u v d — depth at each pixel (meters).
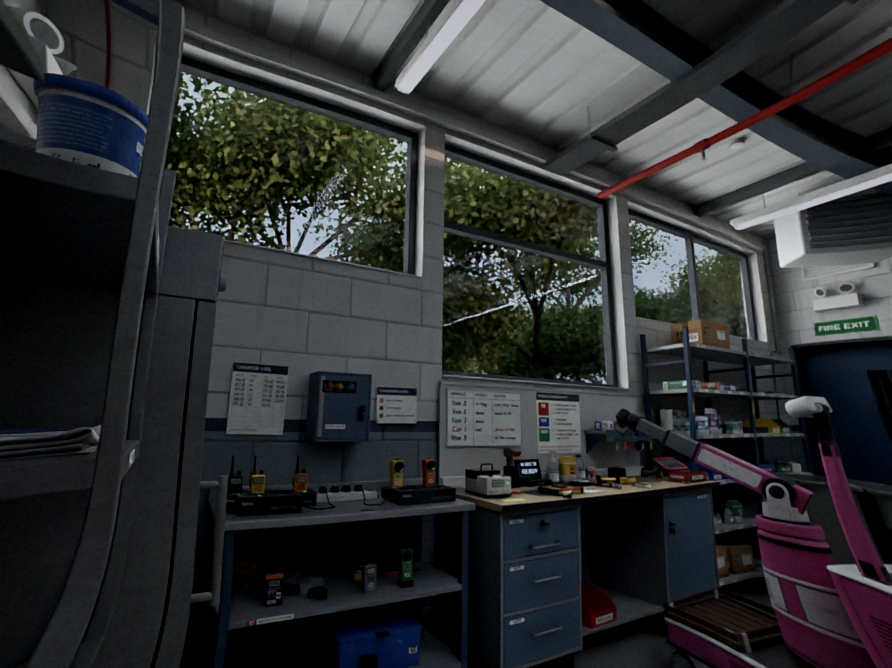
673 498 2.834
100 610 0.862
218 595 1.003
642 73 2.845
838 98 3.136
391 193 7.545
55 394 0.900
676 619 2.288
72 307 0.935
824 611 2.002
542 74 2.891
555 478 2.943
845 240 4.082
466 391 2.856
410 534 2.574
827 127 3.373
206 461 2.132
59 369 0.909
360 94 2.839
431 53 2.263
